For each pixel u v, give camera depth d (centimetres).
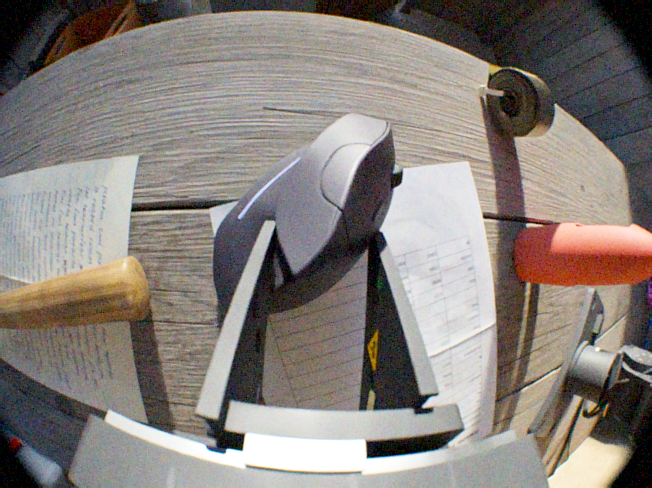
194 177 13.1
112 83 11.8
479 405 16.6
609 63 42.1
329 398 14.3
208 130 13.2
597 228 9.8
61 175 11.1
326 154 8.1
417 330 6.3
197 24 12.8
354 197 7.5
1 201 9.2
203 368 13.1
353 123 9.4
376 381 7.8
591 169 21.1
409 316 6.7
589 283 10.5
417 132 15.6
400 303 7.2
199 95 13.1
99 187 11.8
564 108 84.4
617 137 55.3
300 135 14.2
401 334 6.4
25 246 10.2
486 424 16.9
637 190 29.2
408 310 6.9
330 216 6.8
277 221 7.6
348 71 14.8
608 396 11.5
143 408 12.1
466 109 16.5
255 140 13.7
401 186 15.2
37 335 10.3
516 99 13.7
